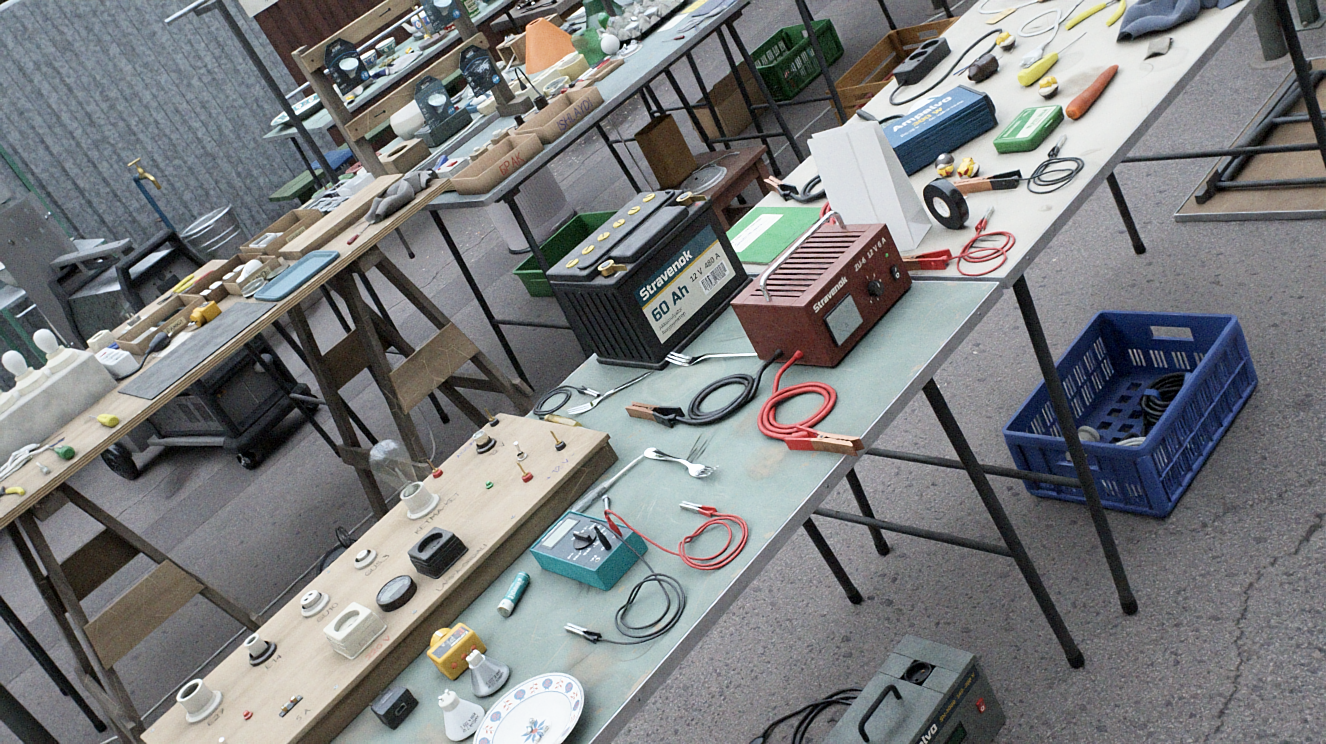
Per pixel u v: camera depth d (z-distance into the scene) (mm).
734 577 1471
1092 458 2494
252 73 6536
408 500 1860
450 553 1704
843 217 1982
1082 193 1851
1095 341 2602
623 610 1511
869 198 1936
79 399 3003
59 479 2684
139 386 2941
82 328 4719
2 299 5441
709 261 2050
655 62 3625
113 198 6164
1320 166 2954
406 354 3718
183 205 6374
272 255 3352
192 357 2933
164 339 3128
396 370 3219
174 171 6318
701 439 1768
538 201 5127
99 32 6059
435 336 3285
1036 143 2027
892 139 2174
